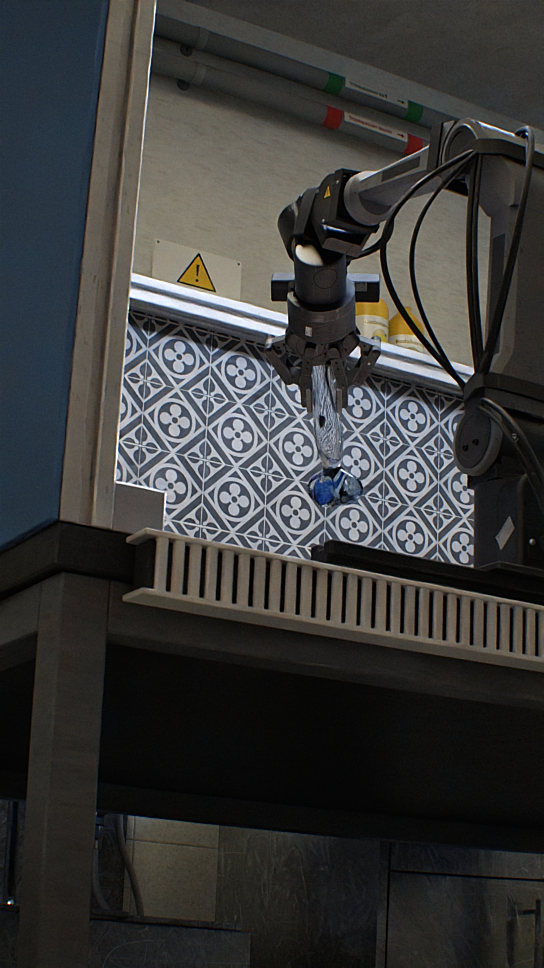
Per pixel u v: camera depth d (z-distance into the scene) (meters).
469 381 1.400
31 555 1.135
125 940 2.493
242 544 2.452
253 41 3.706
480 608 1.230
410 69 3.874
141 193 3.451
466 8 3.607
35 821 1.071
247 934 2.601
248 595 1.133
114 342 1.158
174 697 1.549
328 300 1.799
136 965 2.491
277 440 2.528
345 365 1.907
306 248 1.790
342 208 1.724
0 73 1.417
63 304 1.157
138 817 3.102
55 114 1.259
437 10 3.623
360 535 2.565
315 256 1.779
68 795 1.070
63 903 1.049
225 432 2.483
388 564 1.249
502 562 1.293
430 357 2.670
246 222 3.571
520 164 1.456
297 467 2.535
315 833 2.362
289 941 2.878
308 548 2.510
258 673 1.418
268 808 2.316
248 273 3.541
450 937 2.723
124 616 1.123
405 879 2.706
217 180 3.559
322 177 3.709
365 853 2.728
